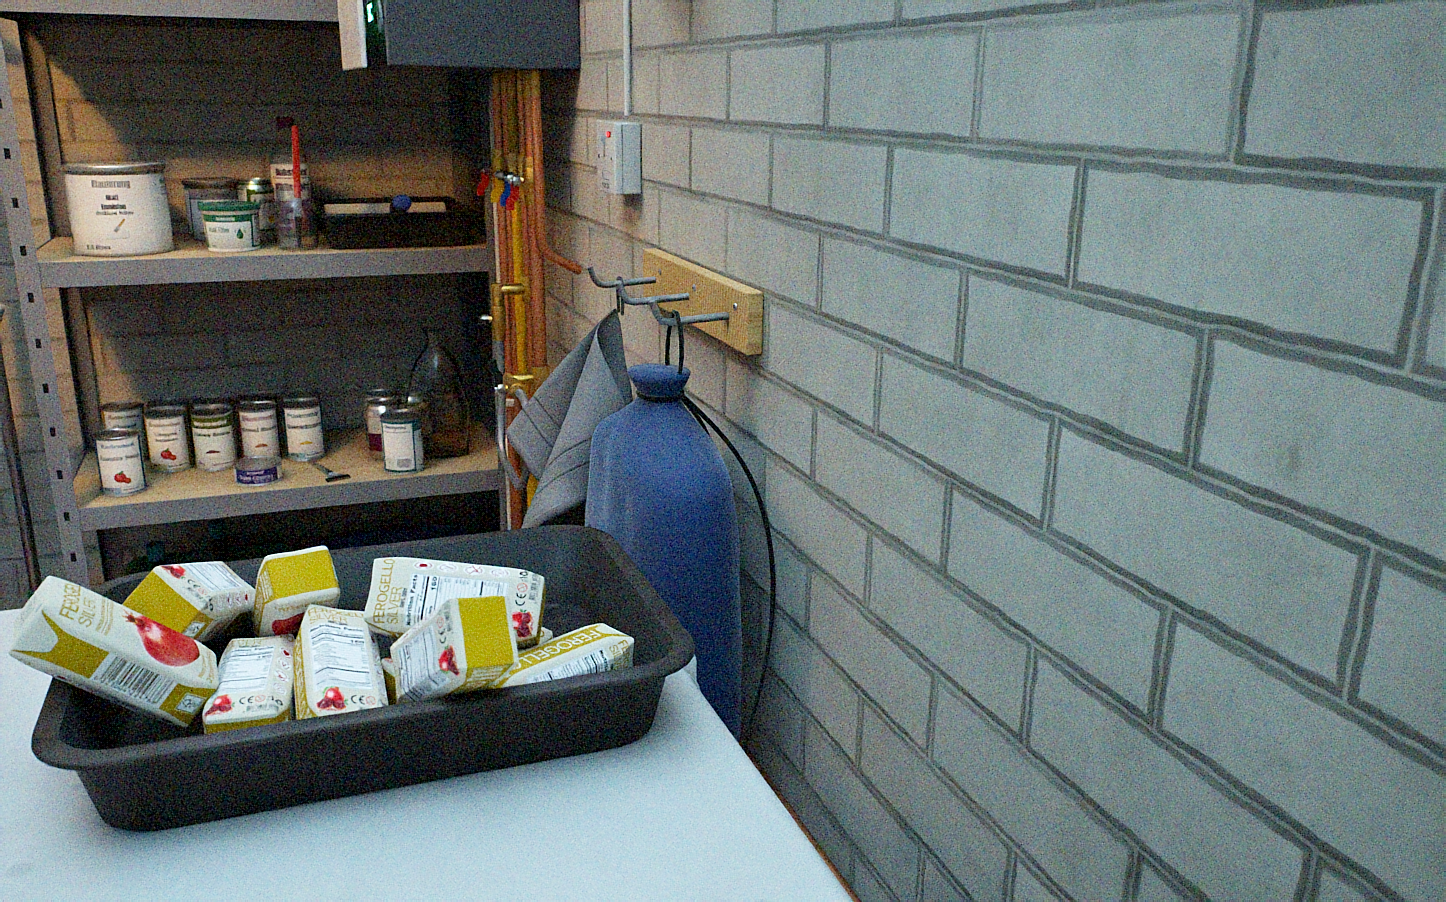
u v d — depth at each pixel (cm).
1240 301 56.2
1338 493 51.9
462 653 61.9
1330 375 51.7
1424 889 49.7
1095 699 69.6
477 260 217.4
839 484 99.8
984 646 80.6
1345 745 52.8
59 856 60.8
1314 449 52.9
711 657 109.5
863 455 95.1
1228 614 58.8
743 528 122.7
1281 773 56.5
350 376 255.4
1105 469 66.7
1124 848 68.3
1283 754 56.3
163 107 228.5
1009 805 79.5
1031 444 73.2
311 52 234.8
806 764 112.6
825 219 97.6
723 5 114.3
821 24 94.9
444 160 249.5
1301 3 51.3
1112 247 64.4
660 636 74.2
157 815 62.2
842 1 91.2
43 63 218.5
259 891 58.4
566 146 179.5
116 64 223.7
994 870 82.1
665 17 130.7
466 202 252.2
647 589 79.4
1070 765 72.5
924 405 85.2
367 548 85.8
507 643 63.4
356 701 67.4
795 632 112.0
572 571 89.9
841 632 102.3
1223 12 55.5
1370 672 51.2
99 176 197.6
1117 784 68.4
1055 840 74.8
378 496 223.4
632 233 150.7
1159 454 62.4
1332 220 50.8
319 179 242.0
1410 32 46.6
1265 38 53.3
